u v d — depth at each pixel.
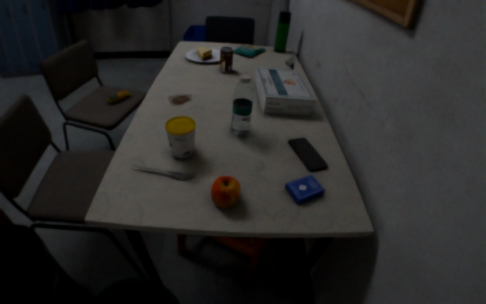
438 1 0.412
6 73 2.685
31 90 2.470
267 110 0.986
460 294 0.348
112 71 2.858
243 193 0.697
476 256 0.331
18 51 2.504
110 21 2.820
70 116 1.361
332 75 1.045
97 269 1.175
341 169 0.802
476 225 0.343
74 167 1.061
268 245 1.396
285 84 1.041
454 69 0.400
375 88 0.710
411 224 0.527
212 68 1.280
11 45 2.429
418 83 0.516
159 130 0.866
